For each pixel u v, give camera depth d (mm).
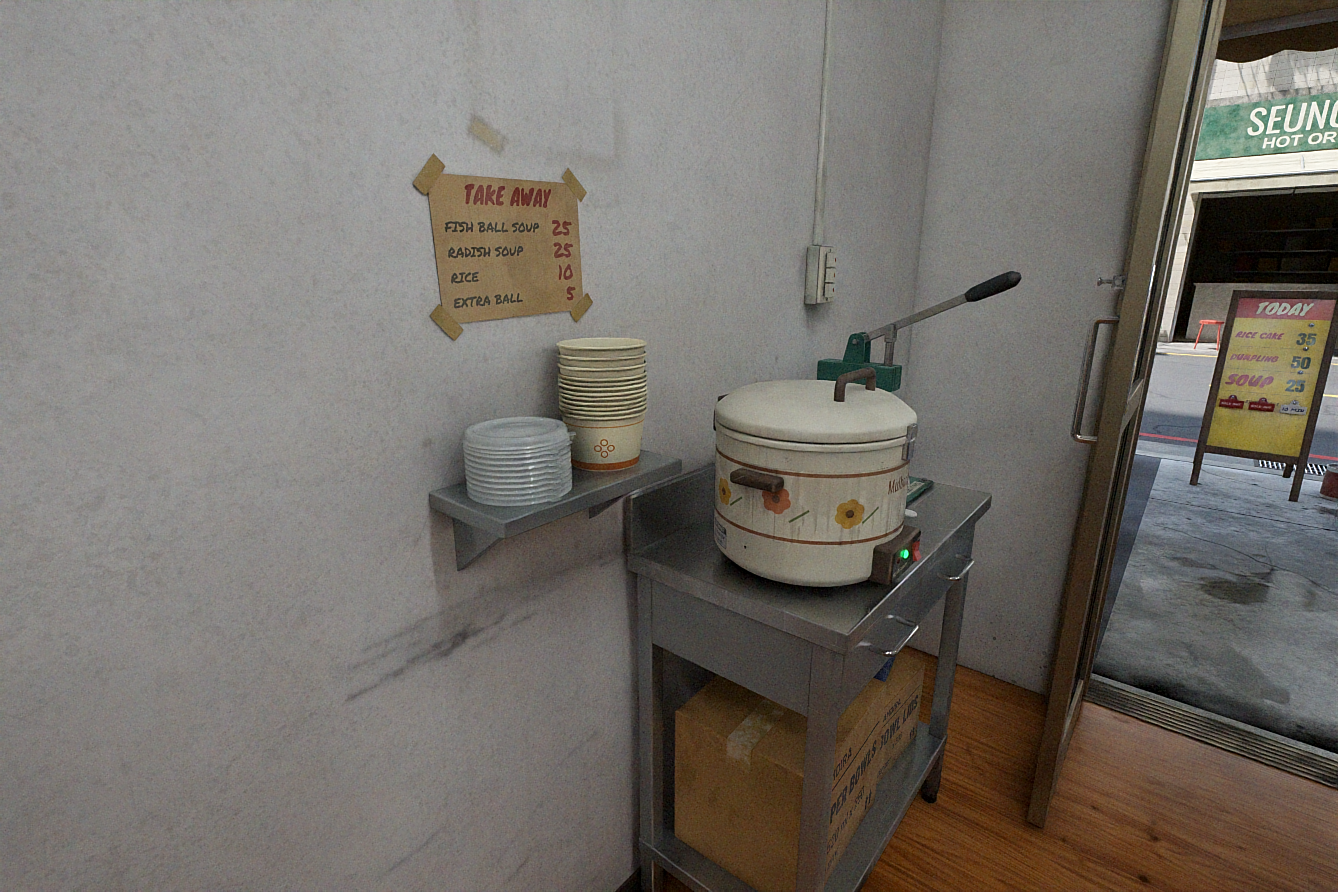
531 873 1066
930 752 1477
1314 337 3541
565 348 834
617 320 1000
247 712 678
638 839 1297
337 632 738
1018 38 1672
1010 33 1680
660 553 1088
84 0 496
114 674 584
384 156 688
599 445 856
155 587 596
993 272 1819
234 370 615
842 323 1610
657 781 1210
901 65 1617
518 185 819
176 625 614
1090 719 1863
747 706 1194
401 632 802
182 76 549
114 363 546
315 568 706
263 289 622
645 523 1101
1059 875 1385
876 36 1490
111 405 550
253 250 610
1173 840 1469
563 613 1019
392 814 837
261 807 706
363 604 757
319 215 649
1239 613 2429
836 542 907
